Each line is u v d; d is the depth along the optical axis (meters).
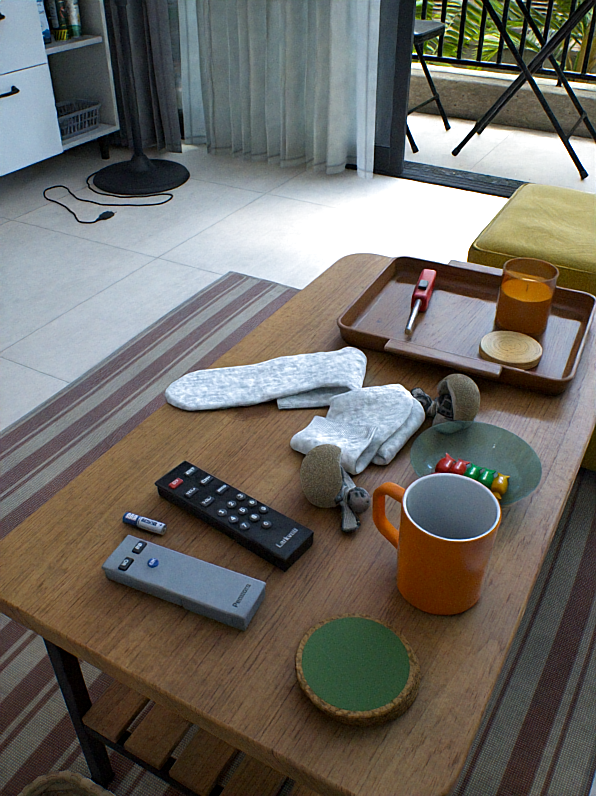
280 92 2.582
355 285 1.095
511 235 1.240
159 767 0.755
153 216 2.411
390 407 0.805
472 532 0.632
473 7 3.634
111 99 2.784
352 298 1.062
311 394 0.856
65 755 0.924
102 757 0.863
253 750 0.524
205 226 2.342
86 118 2.736
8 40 2.281
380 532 0.649
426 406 0.817
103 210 2.456
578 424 0.820
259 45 2.563
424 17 3.358
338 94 2.526
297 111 2.643
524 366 0.892
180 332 1.786
